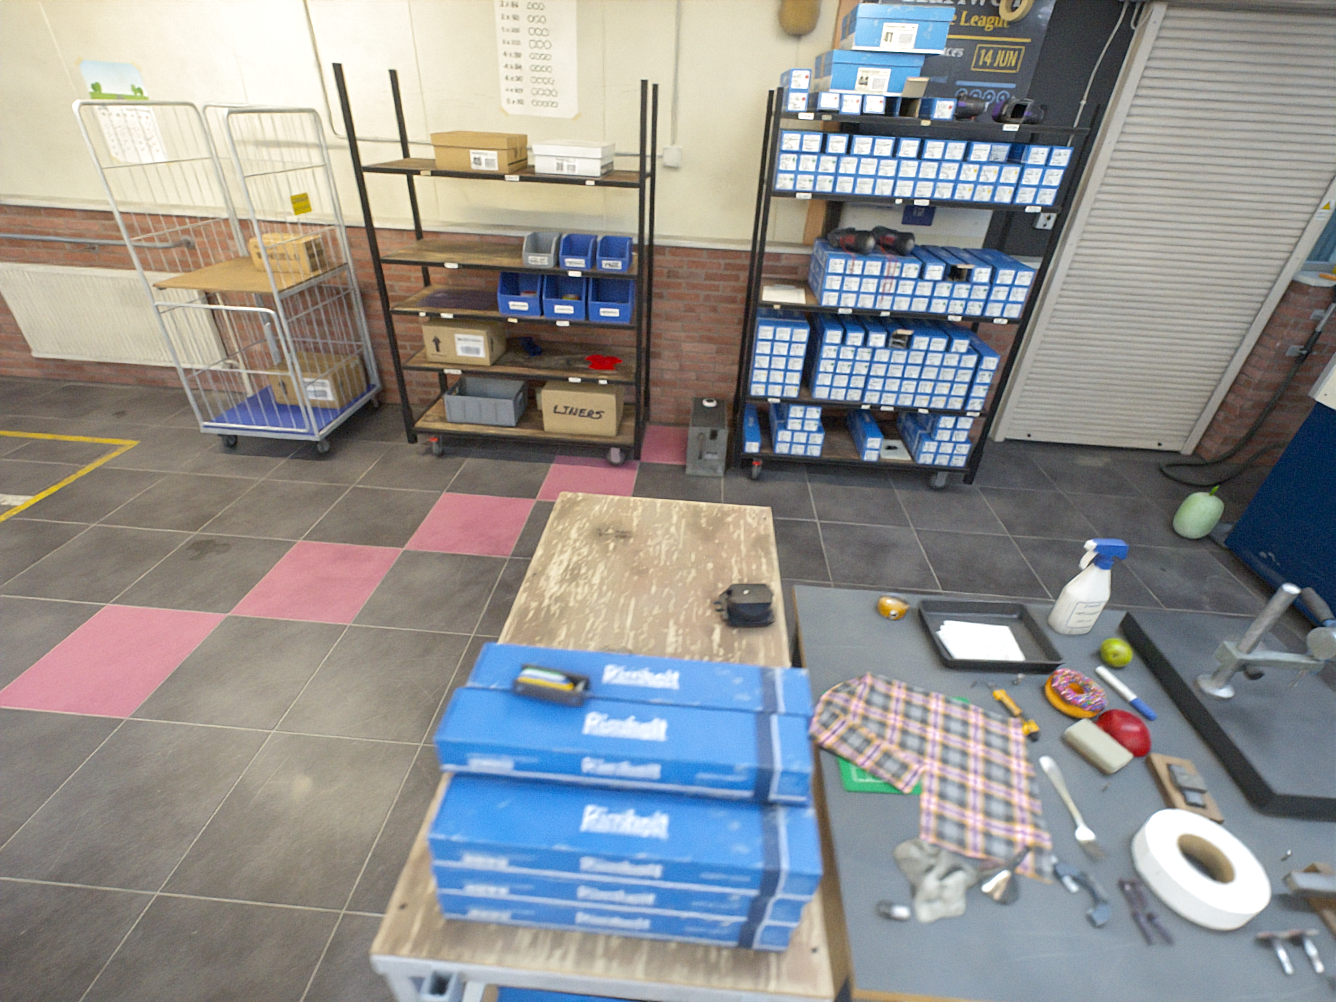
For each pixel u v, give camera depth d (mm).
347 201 3673
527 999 1250
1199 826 1007
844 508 3355
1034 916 931
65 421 3775
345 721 2083
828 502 3400
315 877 1668
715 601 1478
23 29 3315
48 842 1712
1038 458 3968
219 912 1588
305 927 1568
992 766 1139
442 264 3013
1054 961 882
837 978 1311
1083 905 948
